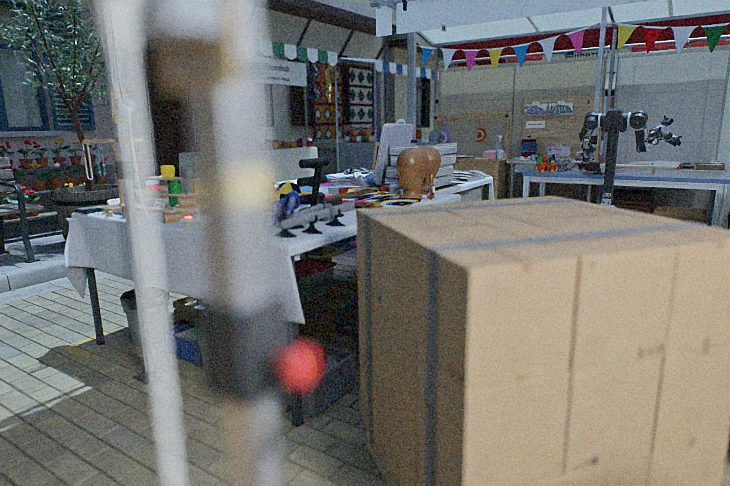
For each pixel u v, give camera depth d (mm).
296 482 1692
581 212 1559
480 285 992
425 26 3749
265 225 388
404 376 1373
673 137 3658
